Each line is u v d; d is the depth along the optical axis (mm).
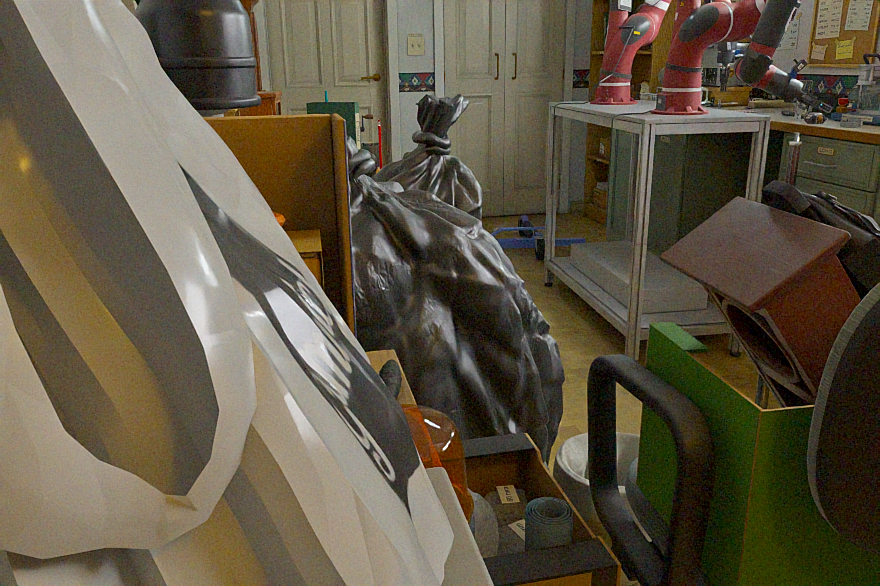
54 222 109
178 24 641
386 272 1191
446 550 234
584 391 2593
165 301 114
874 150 2335
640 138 2564
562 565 905
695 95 2680
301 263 247
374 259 1177
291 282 212
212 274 112
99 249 111
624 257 3339
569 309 3430
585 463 1717
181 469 113
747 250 885
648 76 4877
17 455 88
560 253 4400
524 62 5136
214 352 107
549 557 919
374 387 215
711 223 986
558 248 4514
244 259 187
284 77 4924
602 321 3270
